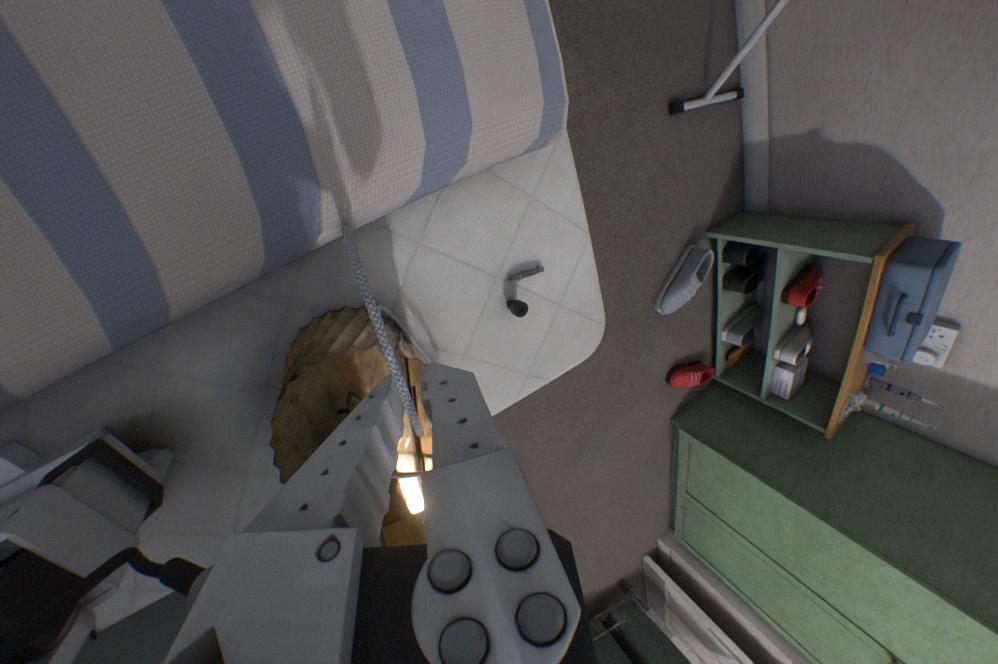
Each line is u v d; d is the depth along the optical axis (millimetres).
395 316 245
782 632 1301
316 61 114
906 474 913
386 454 96
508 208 267
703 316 1351
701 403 1488
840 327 1125
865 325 818
